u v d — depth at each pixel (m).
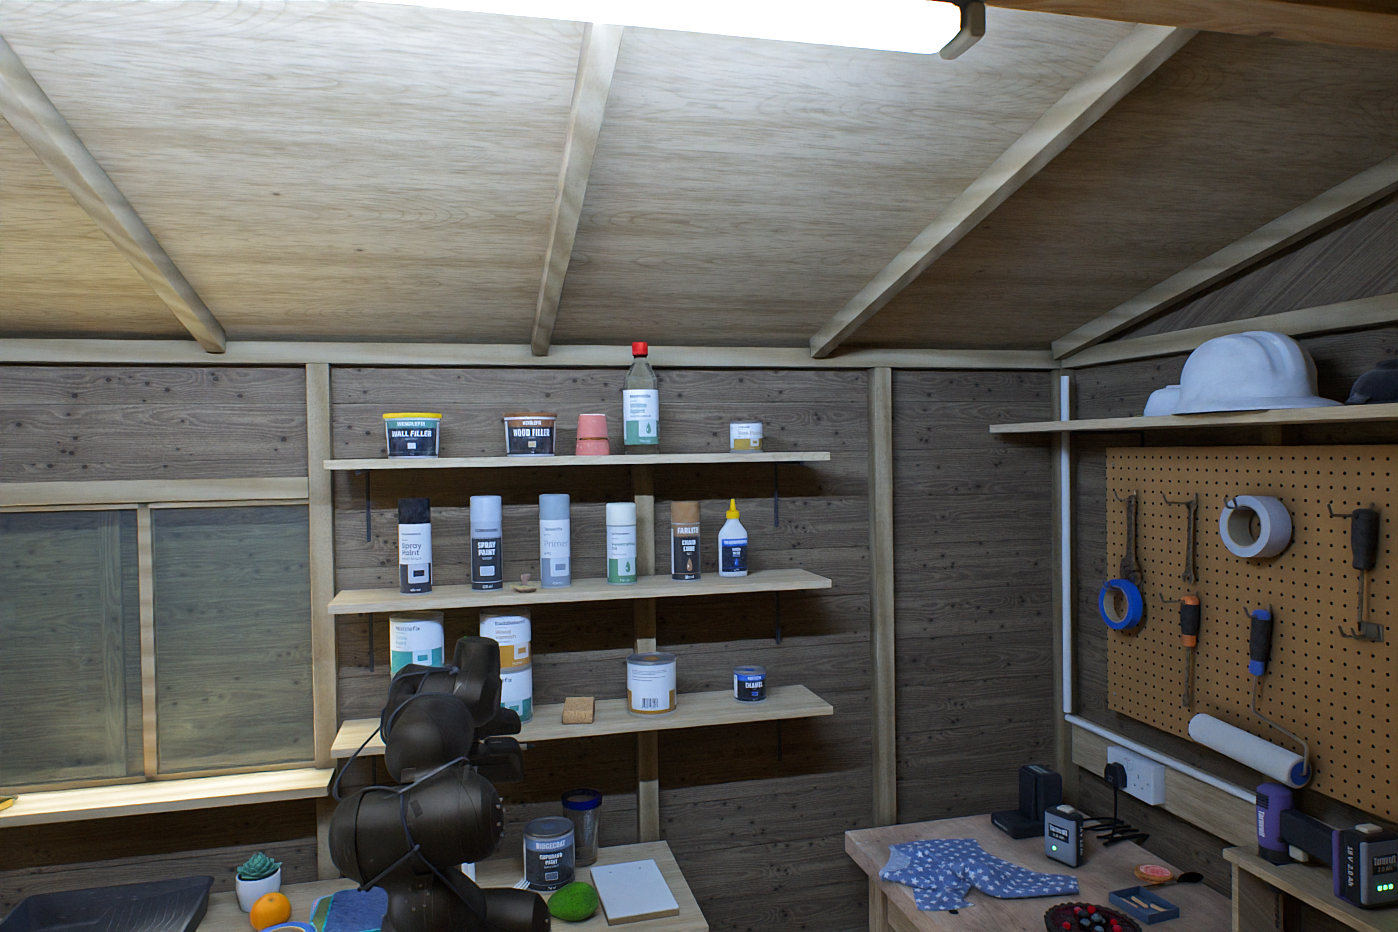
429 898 1.164
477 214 1.470
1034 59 1.163
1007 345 2.347
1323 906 1.509
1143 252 1.805
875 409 2.247
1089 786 2.358
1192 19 0.935
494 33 1.048
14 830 1.865
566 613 2.122
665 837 2.186
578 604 2.128
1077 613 2.390
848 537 2.284
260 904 1.740
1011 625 2.395
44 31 0.996
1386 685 1.513
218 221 1.437
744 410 2.215
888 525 2.260
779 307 1.971
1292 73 1.232
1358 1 0.921
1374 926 1.430
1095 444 2.309
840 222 1.585
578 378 2.120
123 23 0.992
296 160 1.280
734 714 1.968
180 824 1.937
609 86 1.086
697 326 2.054
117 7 0.968
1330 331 1.655
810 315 2.032
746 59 1.125
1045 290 1.976
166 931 1.661
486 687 1.554
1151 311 2.020
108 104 1.129
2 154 1.219
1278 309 1.780
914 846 2.089
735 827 2.226
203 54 1.050
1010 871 1.978
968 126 1.309
